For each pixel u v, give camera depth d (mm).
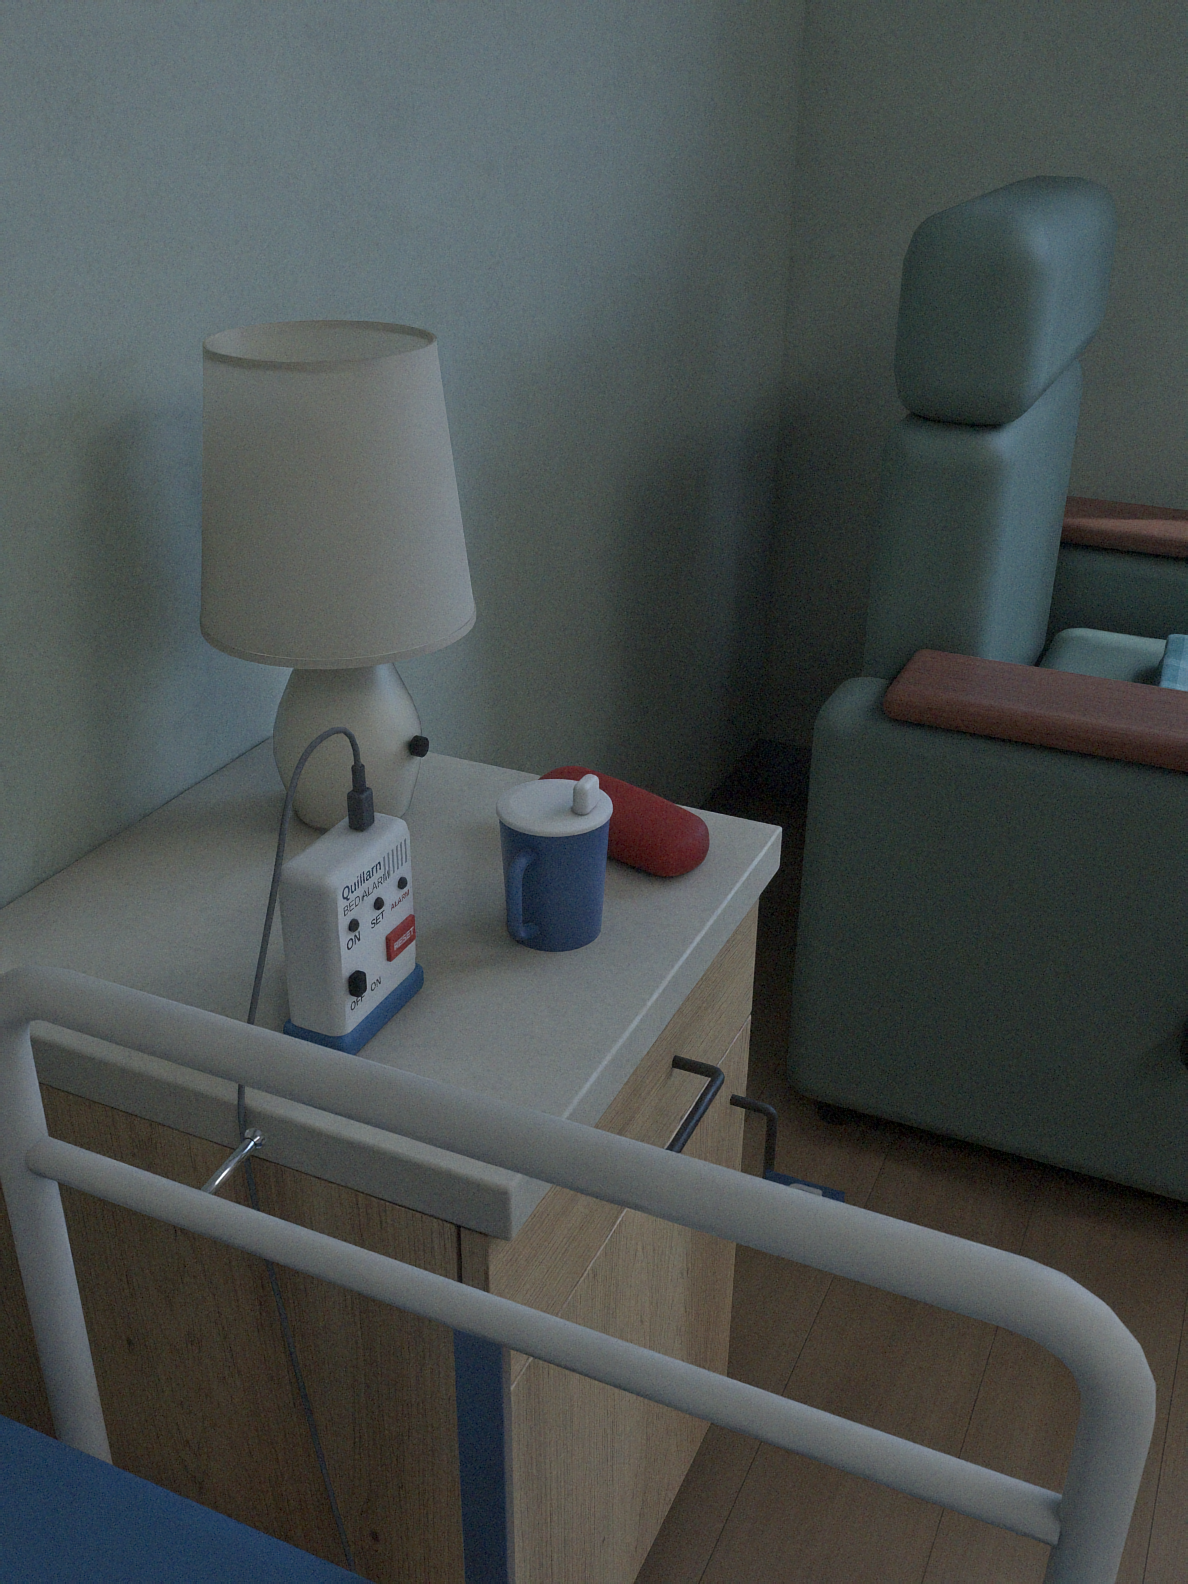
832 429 2446
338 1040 900
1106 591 2181
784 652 2642
